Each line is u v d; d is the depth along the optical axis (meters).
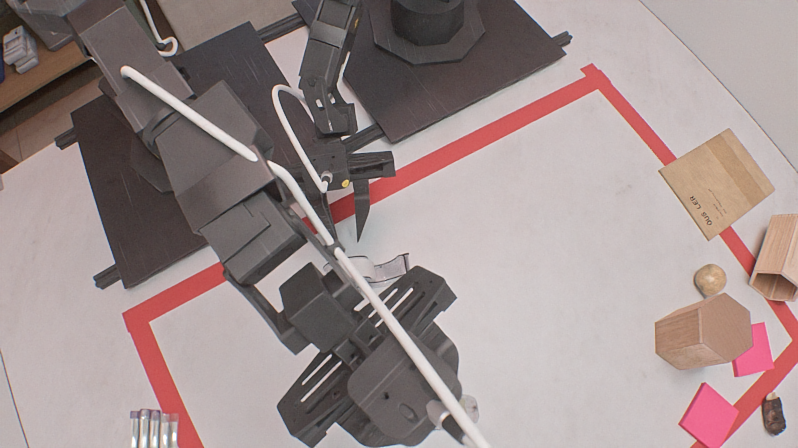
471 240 0.692
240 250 0.258
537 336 0.638
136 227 0.670
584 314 0.649
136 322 0.642
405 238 0.693
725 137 0.762
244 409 0.600
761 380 0.604
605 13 0.875
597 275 0.671
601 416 0.595
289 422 0.295
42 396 0.596
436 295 0.315
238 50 0.798
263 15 1.666
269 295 0.660
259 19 1.672
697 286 0.663
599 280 0.668
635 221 0.704
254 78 0.773
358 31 0.812
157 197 0.689
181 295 0.658
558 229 0.699
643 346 0.630
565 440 0.584
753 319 0.641
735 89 0.792
